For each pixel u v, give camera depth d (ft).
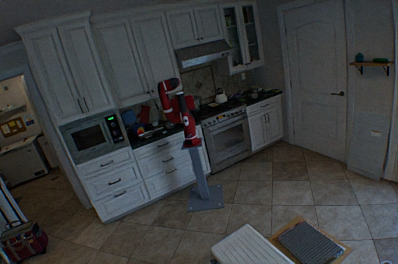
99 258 6.907
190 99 7.448
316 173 8.699
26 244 6.843
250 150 10.783
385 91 6.448
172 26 8.641
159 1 7.746
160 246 6.987
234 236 5.301
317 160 9.526
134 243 7.319
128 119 9.679
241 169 10.276
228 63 10.240
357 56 6.590
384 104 6.614
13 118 14.535
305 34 8.509
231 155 10.301
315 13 7.746
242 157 10.648
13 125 14.602
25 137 14.738
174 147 8.932
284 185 8.509
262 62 11.122
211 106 9.942
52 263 6.915
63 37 6.307
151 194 8.948
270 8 9.605
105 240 7.691
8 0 3.650
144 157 8.431
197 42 9.295
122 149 7.979
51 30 6.104
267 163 10.260
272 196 8.087
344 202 6.868
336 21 7.136
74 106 6.936
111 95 7.378
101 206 8.080
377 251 4.887
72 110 6.913
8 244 6.485
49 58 6.258
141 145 8.164
